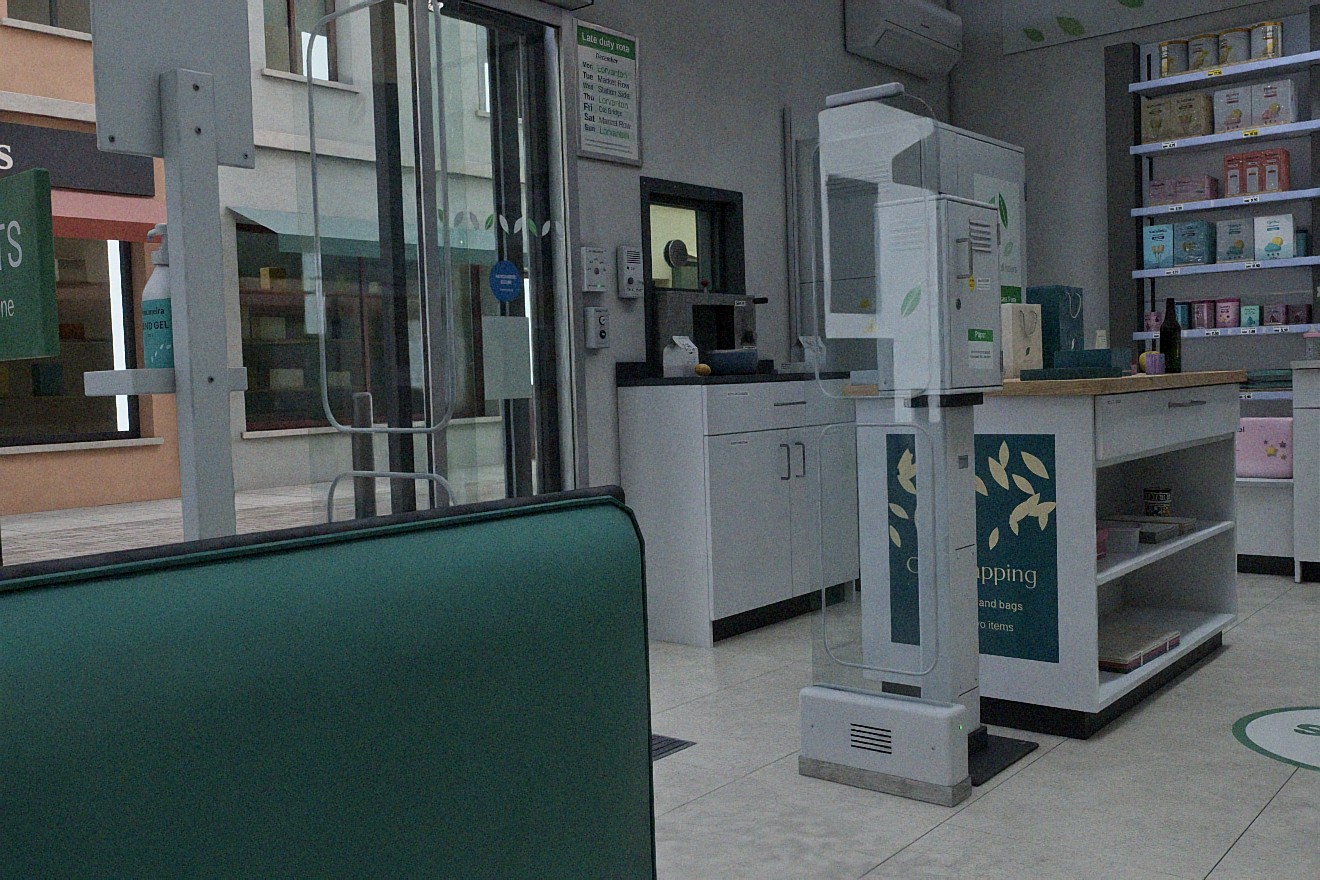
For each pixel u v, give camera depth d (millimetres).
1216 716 3073
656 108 4422
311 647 465
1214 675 3473
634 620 614
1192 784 2586
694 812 2527
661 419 4137
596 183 4174
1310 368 4981
